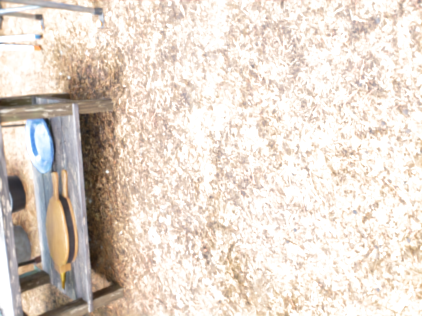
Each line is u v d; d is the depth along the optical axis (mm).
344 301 1182
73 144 1710
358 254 1129
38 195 2019
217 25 1328
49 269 2075
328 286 1210
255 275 1394
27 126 1926
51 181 1900
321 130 1142
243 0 1245
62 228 1783
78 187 1741
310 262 1238
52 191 1910
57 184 1766
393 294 1081
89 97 1900
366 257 1115
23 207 2593
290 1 1142
